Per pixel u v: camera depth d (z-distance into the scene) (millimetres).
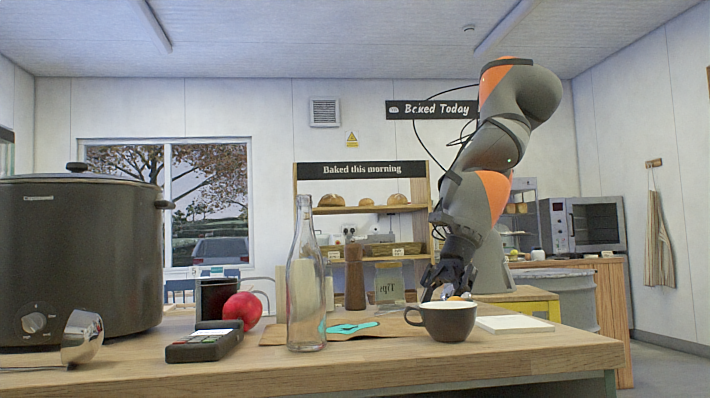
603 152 5571
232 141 5584
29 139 5149
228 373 684
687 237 4435
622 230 5200
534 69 1374
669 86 4593
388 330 929
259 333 977
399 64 5393
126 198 966
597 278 3556
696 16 4272
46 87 5308
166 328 1093
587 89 5831
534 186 5248
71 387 655
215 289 1060
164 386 671
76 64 5014
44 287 880
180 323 1162
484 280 1608
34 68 5073
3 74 4704
